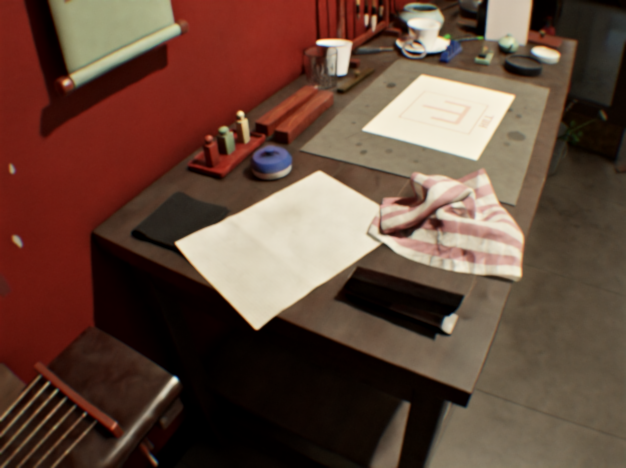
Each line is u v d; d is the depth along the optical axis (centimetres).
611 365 137.6
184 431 123.2
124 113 78.5
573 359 141.5
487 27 140.5
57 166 69.5
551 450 118.9
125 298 91.3
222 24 92.8
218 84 97.8
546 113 103.5
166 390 57.6
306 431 99.9
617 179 215.2
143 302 96.4
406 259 70.0
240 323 77.3
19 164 63.1
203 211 80.1
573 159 229.9
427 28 128.0
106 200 80.6
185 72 88.3
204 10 87.1
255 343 118.9
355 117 103.5
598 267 171.5
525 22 134.8
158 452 114.6
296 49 119.2
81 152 72.9
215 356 116.2
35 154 65.2
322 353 70.1
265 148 86.7
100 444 50.9
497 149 91.4
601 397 129.4
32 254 69.3
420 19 134.8
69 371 58.7
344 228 75.9
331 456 124.5
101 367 59.0
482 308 62.1
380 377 66.3
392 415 101.6
